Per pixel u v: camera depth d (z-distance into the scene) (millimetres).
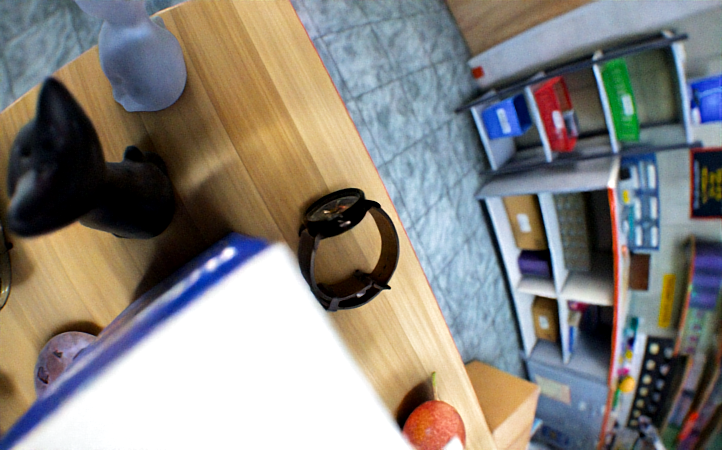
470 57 1720
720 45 473
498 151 1621
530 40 1282
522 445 1266
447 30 1601
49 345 88
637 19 741
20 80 479
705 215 822
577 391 1651
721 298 824
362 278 196
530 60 1356
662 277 1189
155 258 137
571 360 1707
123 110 122
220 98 154
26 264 89
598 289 1328
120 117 122
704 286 837
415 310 238
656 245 1053
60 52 561
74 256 109
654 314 1314
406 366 234
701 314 892
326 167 194
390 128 1346
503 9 1341
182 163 144
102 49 76
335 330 198
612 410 1448
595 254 1551
